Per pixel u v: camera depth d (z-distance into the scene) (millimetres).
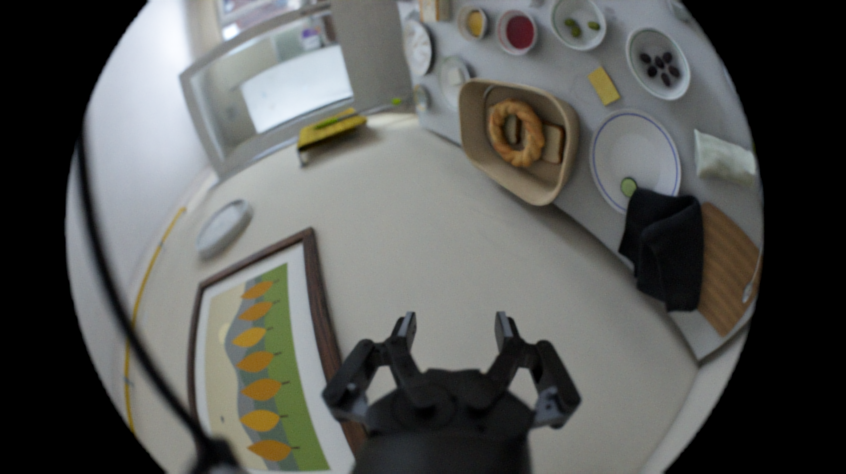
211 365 237
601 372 180
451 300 323
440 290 339
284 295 357
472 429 64
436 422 71
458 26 351
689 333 107
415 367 103
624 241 258
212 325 307
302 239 449
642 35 69
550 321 263
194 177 1221
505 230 408
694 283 104
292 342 286
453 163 625
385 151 763
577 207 352
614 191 250
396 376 111
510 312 290
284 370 250
